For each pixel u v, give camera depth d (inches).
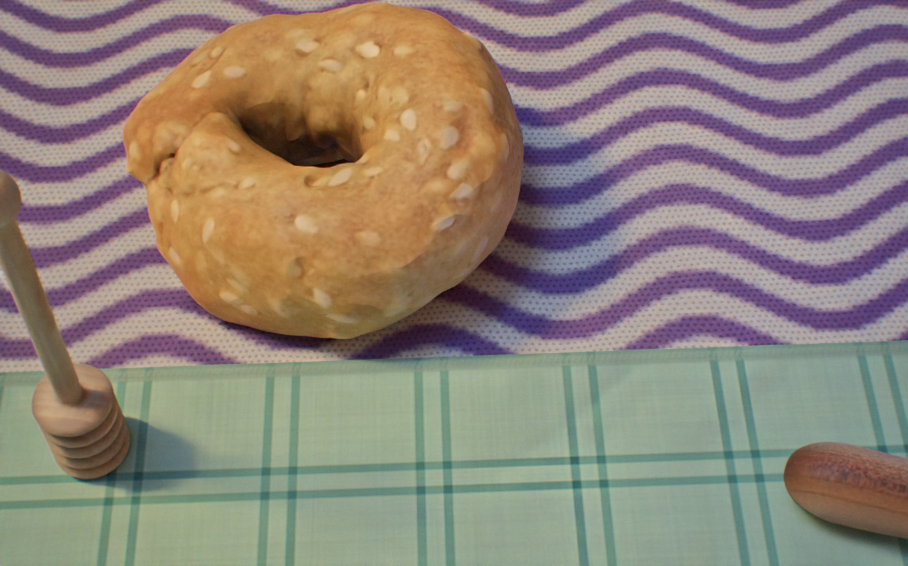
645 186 17.20
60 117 17.96
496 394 15.57
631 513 14.75
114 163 17.52
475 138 15.27
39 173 17.45
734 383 15.61
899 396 15.48
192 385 15.69
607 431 15.30
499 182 15.36
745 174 17.28
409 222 14.92
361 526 14.72
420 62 15.73
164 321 16.21
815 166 17.33
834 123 17.71
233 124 16.05
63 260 16.71
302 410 15.50
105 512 14.85
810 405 15.44
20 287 12.72
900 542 14.53
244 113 16.40
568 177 17.29
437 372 15.74
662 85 18.11
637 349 15.91
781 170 17.31
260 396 15.60
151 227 16.96
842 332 15.99
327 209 14.93
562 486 14.94
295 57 16.48
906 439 15.19
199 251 15.43
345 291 14.99
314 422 15.41
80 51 18.59
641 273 16.48
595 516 14.74
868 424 15.30
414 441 15.26
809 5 18.86
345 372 15.76
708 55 18.39
